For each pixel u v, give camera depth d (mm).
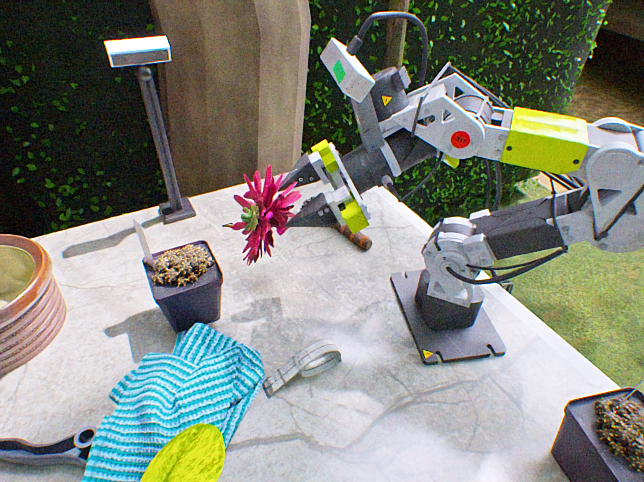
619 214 440
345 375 586
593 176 428
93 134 1188
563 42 1852
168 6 875
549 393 576
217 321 649
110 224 820
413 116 465
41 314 580
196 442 418
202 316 625
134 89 1169
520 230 506
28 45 1005
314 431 525
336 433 524
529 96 1964
